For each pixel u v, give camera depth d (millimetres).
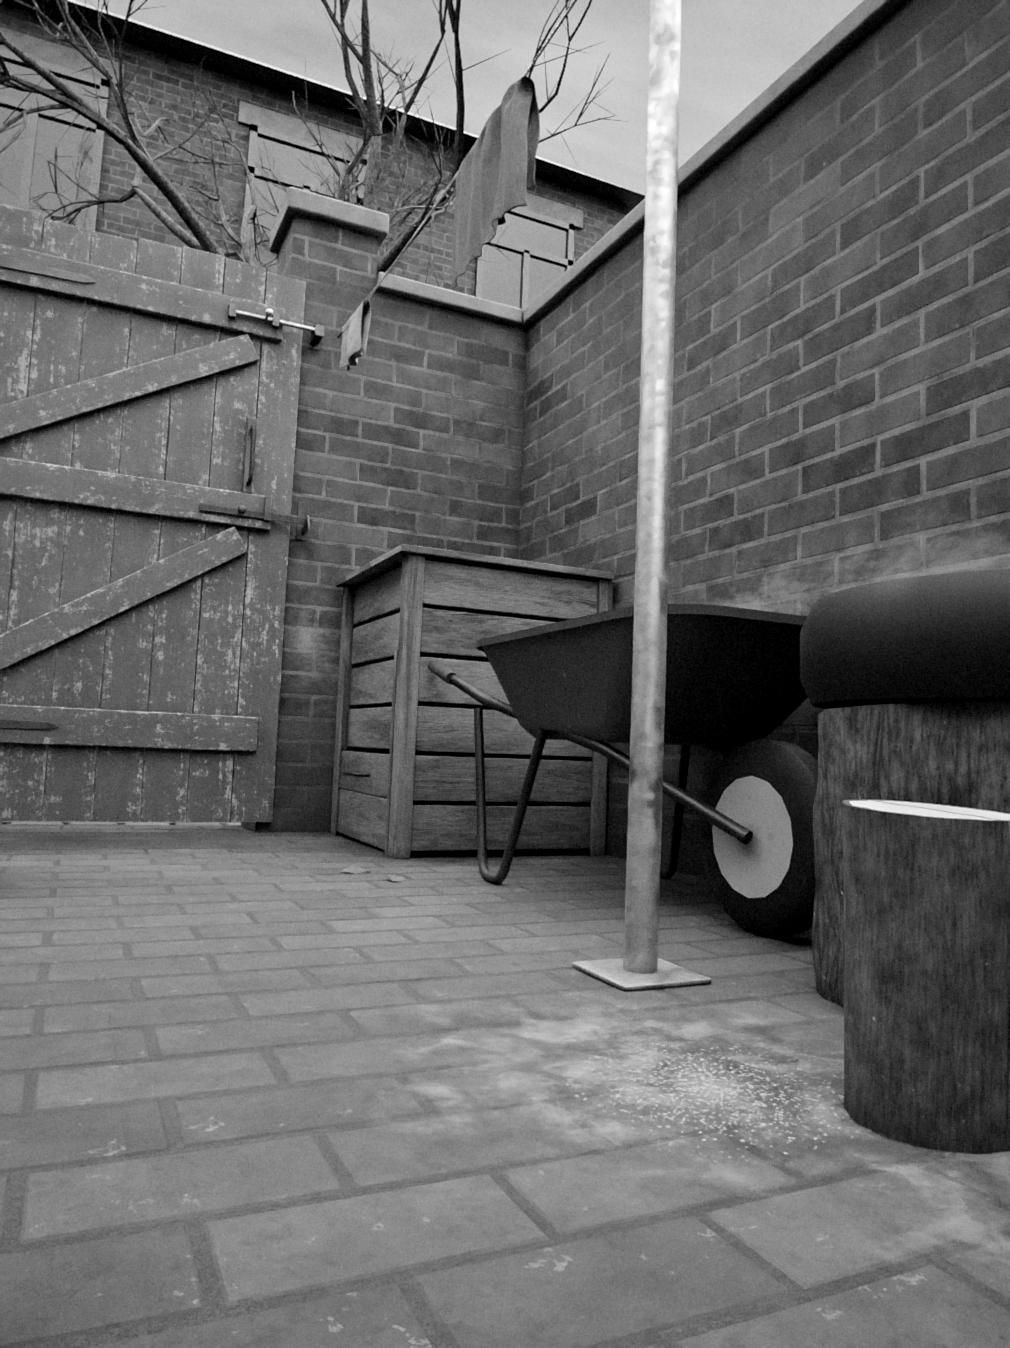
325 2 5330
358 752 2812
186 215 5744
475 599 2579
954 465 1710
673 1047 965
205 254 2959
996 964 730
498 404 3421
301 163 7779
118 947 1307
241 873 2064
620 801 2668
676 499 2520
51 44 6952
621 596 2743
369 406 3203
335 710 3092
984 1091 721
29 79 6889
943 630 1018
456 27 4297
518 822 2011
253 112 7605
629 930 1261
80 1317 475
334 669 3098
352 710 2973
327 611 3099
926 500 1762
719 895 1667
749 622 1564
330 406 3143
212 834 2828
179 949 1312
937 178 1786
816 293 2076
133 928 1443
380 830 2562
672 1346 475
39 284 2719
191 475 2904
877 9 1921
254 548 2976
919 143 1832
